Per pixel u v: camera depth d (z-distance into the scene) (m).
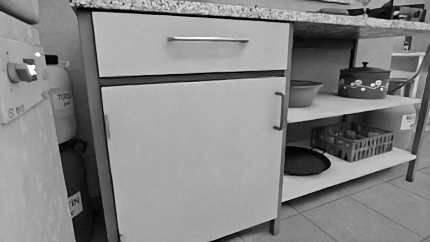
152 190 0.679
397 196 1.228
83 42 0.544
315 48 1.500
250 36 0.705
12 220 0.266
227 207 0.808
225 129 0.738
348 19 0.845
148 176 0.664
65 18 0.926
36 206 0.347
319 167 1.189
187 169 0.712
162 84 0.626
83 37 0.542
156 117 0.638
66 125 0.791
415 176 1.430
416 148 1.320
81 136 1.042
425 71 2.803
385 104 1.146
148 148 0.647
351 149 1.230
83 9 0.534
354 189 1.298
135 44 0.577
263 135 0.806
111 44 0.555
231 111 0.733
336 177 1.095
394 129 1.553
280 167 0.895
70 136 0.817
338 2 1.468
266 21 0.755
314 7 1.427
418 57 2.786
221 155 0.752
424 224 1.022
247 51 0.711
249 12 0.677
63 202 0.518
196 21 0.628
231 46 0.686
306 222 1.043
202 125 0.701
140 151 0.639
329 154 1.355
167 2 0.578
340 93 1.393
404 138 1.563
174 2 0.585
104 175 0.628
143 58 0.592
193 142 0.701
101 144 0.609
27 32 0.403
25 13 0.395
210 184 0.758
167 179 0.691
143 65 0.595
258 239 0.949
